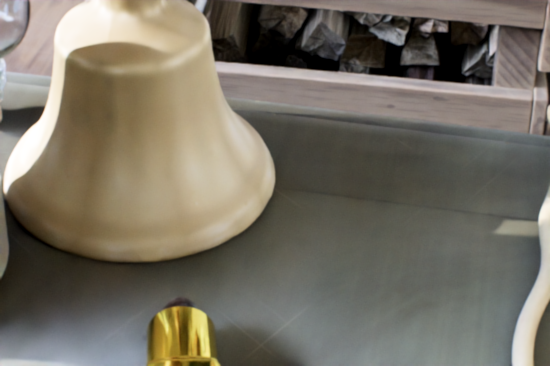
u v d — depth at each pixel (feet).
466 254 1.279
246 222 1.299
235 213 1.289
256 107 1.494
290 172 1.379
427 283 1.245
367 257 1.274
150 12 1.230
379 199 1.346
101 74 1.214
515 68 2.171
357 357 1.165
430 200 1.346
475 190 1.361
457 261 1.271
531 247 1.289
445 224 1.316
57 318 1.196
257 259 1.268
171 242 1.257
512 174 1.384
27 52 2.668
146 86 1.219
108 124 1.236
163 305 1.214
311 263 1.265
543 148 1.423
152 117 1.235
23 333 1.179
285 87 2.214
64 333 1.181
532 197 1.353
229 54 2.373
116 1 1.219
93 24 1.233
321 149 1.413
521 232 1.308
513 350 1.156
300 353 1.167
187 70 1.235
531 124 2.191
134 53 1.213
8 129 1.433
